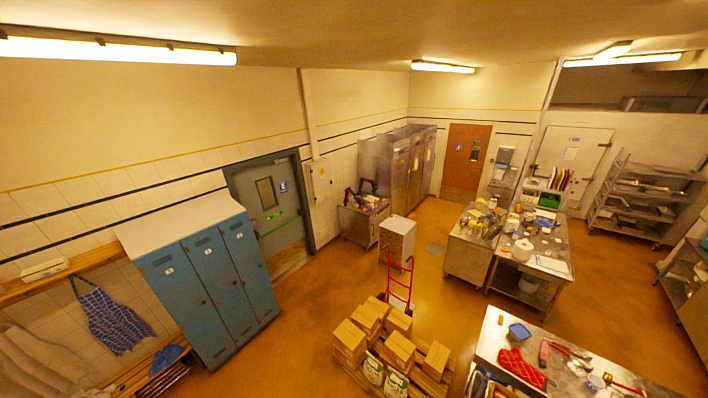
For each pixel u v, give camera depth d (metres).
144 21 0.831
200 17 0.813
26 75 1.451
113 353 2.190
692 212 3.712
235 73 2.405
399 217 3.807
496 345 1.890
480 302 3.233
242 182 2.879
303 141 3.353
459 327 2.916
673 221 3.758
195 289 2.106
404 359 2.164
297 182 3.565
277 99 2.861
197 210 2.226
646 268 3.678
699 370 2.397
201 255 2.068
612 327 2.841
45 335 1.806
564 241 3.095
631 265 3.748
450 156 5.514
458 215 5.352
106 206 1.889
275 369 2.561
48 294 1.762
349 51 1.764
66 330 1.893
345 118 3.965
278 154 3.064
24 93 1.462
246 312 2.648
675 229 3.904
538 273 2.783
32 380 1.787
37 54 0.872
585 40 1.719
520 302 3.208
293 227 3.788
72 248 1.799
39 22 0.793
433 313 3.107
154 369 2.196
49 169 1.617
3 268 1.567
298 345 2.790
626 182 4.093
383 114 4.887
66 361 1.913
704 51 2.757
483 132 4.865
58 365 1.873
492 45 1.770
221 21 0.870
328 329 2.959
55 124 1.587
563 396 1.572
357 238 4.289
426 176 5.641
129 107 1.851
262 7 0.741
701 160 3.630
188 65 2.079
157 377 2.534
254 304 2.711
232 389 2.405
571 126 4.473
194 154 2.294
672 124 3.719
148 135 1.987
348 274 3.810
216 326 2.382
